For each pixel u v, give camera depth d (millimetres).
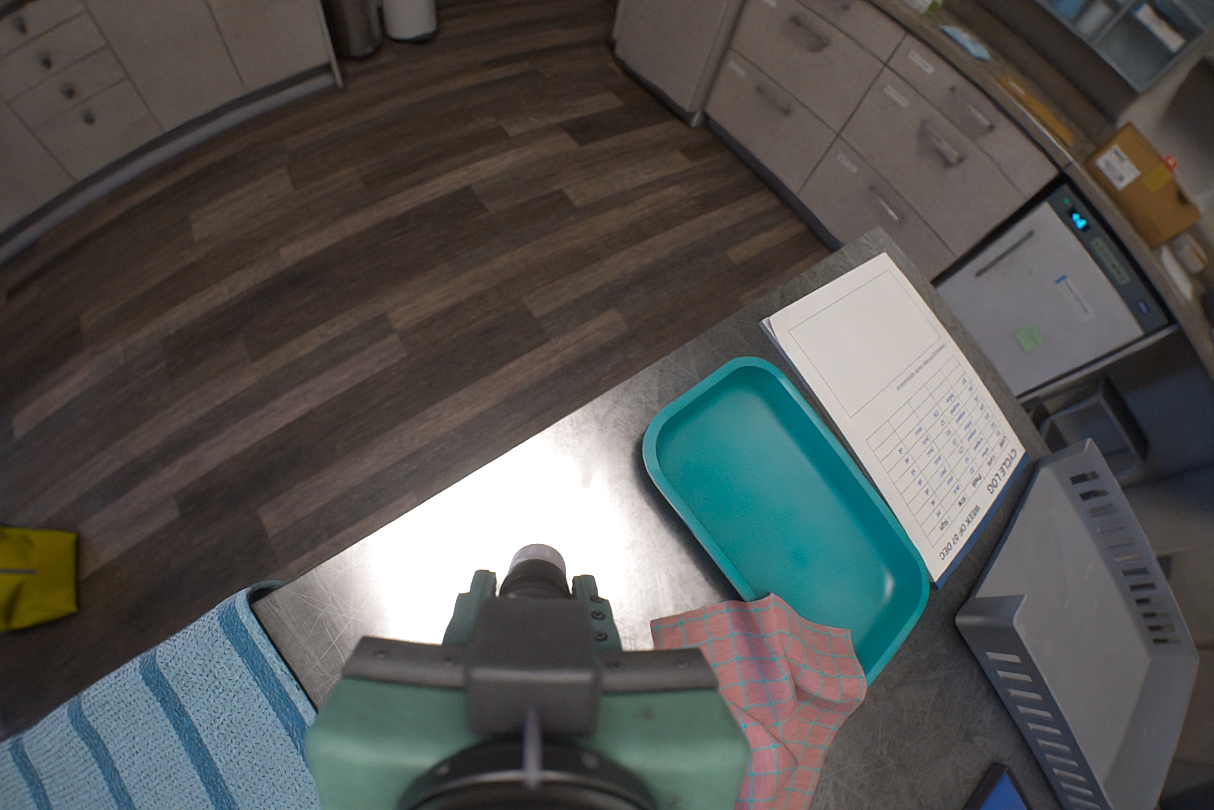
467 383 1261
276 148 1503
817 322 381
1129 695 286
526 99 1789
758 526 306
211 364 1148
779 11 1237
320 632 240
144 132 1222
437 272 1383
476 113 1709
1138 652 307
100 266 1190
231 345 1181
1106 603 325
